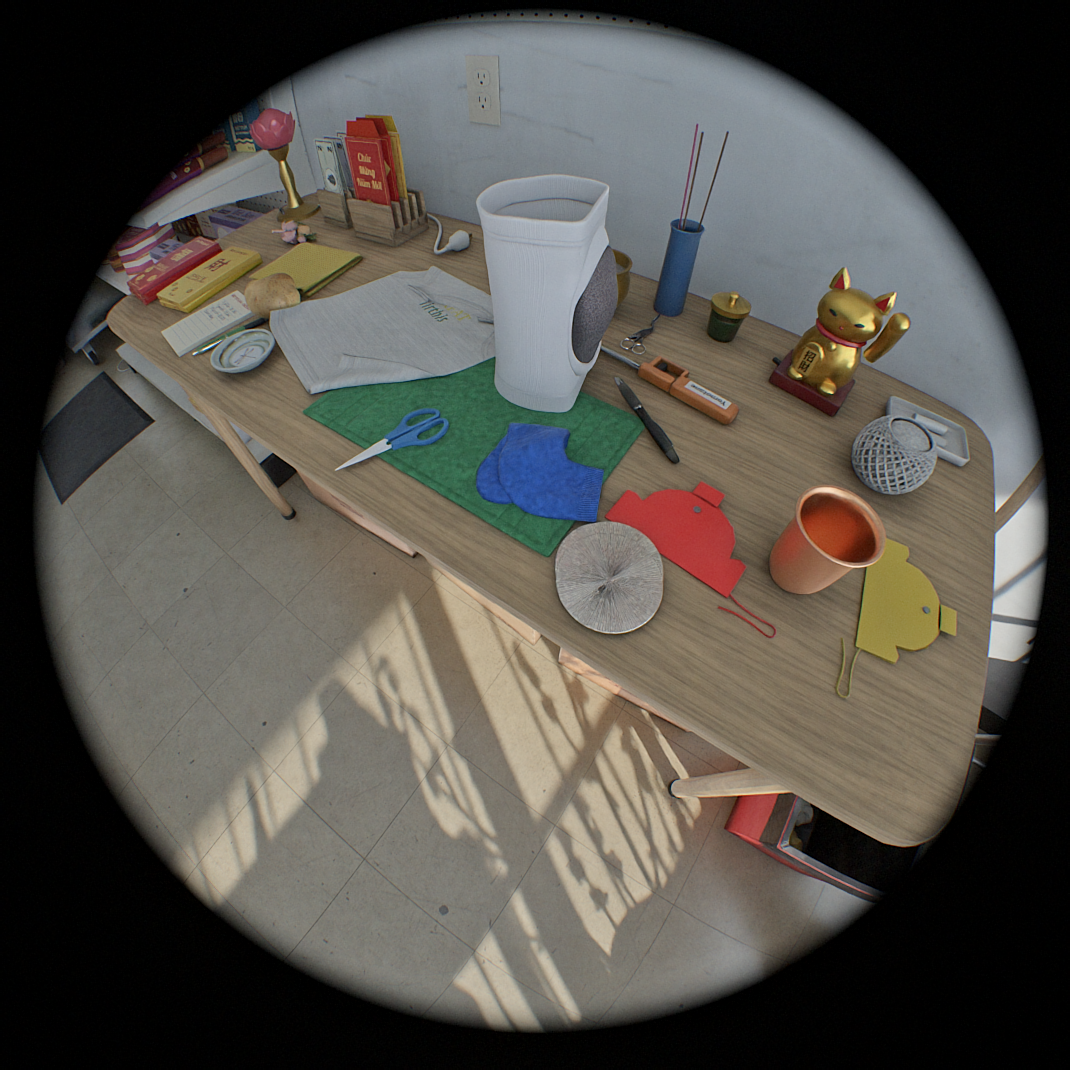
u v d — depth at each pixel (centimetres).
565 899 85.0
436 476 48.9
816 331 52.0
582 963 78.0
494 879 87.0
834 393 53.8
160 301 70.4
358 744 101.5
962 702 35.6
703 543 44.4
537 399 53.2
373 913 82.3
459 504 47.0
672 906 83.9
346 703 106.6
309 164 98.0
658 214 66.6
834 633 39.7
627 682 37.7
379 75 71.2
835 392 55.3
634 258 74.5
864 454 47.1
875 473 46.7
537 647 115.3
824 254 57.0
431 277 71.9
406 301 68.5
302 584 124.1
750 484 49.3
